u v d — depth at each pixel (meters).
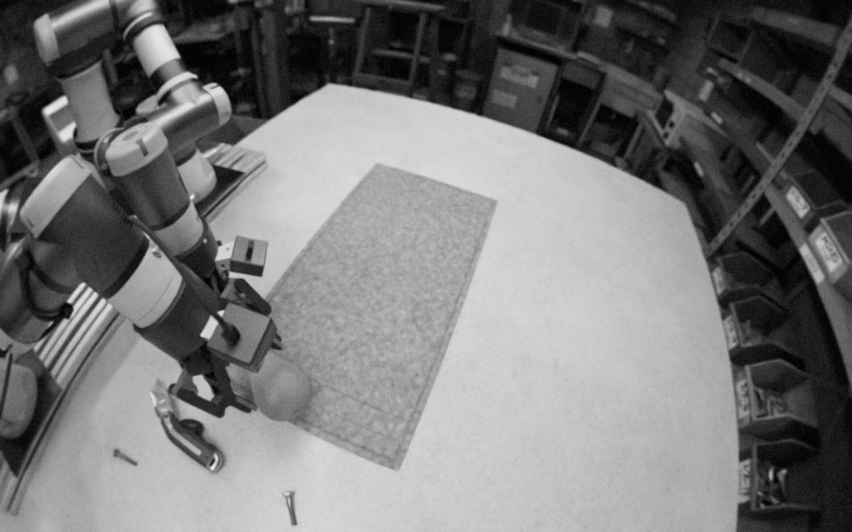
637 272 0.633
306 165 0.713
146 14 0.232
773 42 0.589
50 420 0.285
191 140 0.332
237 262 0.353
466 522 0.339
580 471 0.384
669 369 0.494
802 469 0.334
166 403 0.359
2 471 0.186
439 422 0.416
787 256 0.706
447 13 2.555
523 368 0.475
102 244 0.162
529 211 0.699
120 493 0.277
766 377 0.498
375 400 0.421
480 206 0.679
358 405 0.414
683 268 0.670
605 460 0.394
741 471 0.396
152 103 0.395
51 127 0.970
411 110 0.940
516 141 0.898
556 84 2.378
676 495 0.354
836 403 0.380
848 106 0.216
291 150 0.748
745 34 0.876
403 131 0.849
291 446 0.372
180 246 0.305
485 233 0.631
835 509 0.235
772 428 0.415
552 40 2.414
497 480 0.374
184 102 0.300
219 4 2.079
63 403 0.311
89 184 0.149
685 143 1.169
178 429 0.337
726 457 0.387
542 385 0.461
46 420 0.275
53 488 0.238
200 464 0.322
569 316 0.541
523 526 0.337
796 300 0.659
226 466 0.341
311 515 0.324
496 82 2.562
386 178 0.701
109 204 0.168
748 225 0.814
